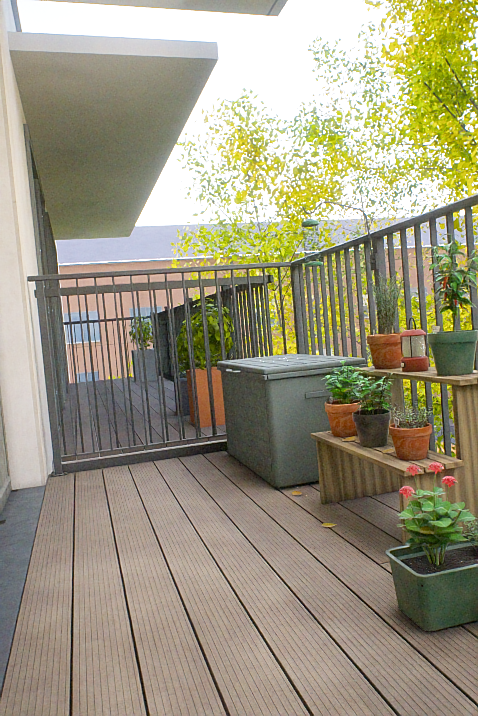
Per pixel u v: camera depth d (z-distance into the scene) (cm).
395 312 242.5
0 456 265.1
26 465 290.2
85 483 289.1
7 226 284.6
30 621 149.4
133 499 253.6
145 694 114.9
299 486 251.8
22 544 208.0
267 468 255.5
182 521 218.6
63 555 193.9
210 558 180.9
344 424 213.6
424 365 198.4
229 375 306.0
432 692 108.0
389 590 149.7
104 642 136.0
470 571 128.1
